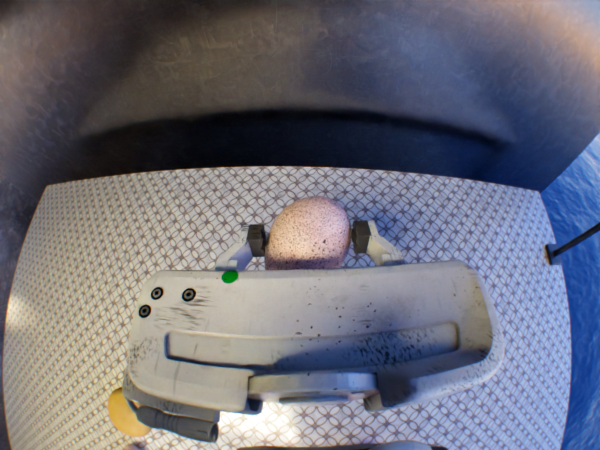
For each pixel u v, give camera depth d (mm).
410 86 448
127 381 91
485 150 569
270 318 107
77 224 545
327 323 104
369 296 112
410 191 528
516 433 255
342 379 75
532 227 467
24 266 490
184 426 78
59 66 330
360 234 155
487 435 274
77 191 605
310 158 717
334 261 158
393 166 709
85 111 500
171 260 483
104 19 268
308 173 560
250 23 348
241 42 387
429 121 527
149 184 581
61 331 403
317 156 706
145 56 387
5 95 311
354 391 78
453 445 282
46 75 335
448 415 315
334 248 154
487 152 573
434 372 74
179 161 753
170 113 559
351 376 77
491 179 678
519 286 408
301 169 567
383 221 498
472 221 487
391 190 531
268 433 331
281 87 494
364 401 104
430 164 674
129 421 289
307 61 428
